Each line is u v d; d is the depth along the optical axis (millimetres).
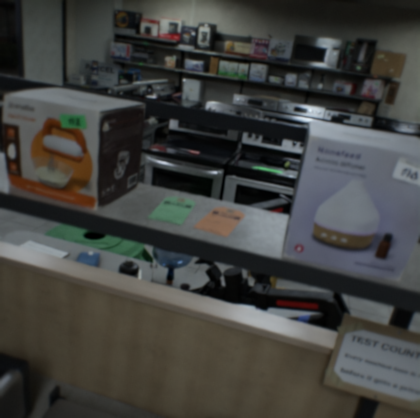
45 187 686
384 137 609
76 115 617
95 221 650
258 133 742
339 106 7075
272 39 6600
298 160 3918
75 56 7781
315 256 587
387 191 534
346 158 530
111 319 1027
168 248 630
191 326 966
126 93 5447
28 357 1162
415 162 515
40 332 1113
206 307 958
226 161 3592
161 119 5349
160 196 766
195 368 1007
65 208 658
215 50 7316
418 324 3171
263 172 3446
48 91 731
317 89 6721
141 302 982
